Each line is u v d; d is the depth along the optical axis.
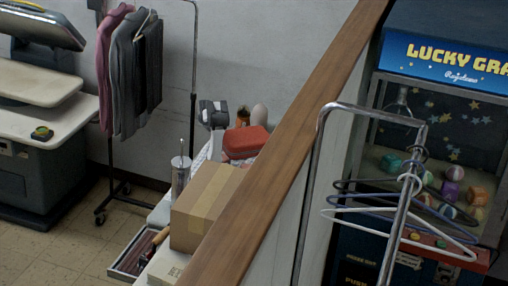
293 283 2.308
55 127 3.691
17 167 4.002
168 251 1.780
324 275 3.611
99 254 3.976
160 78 3.769
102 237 4.104
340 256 3.406
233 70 3.848
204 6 3.705
